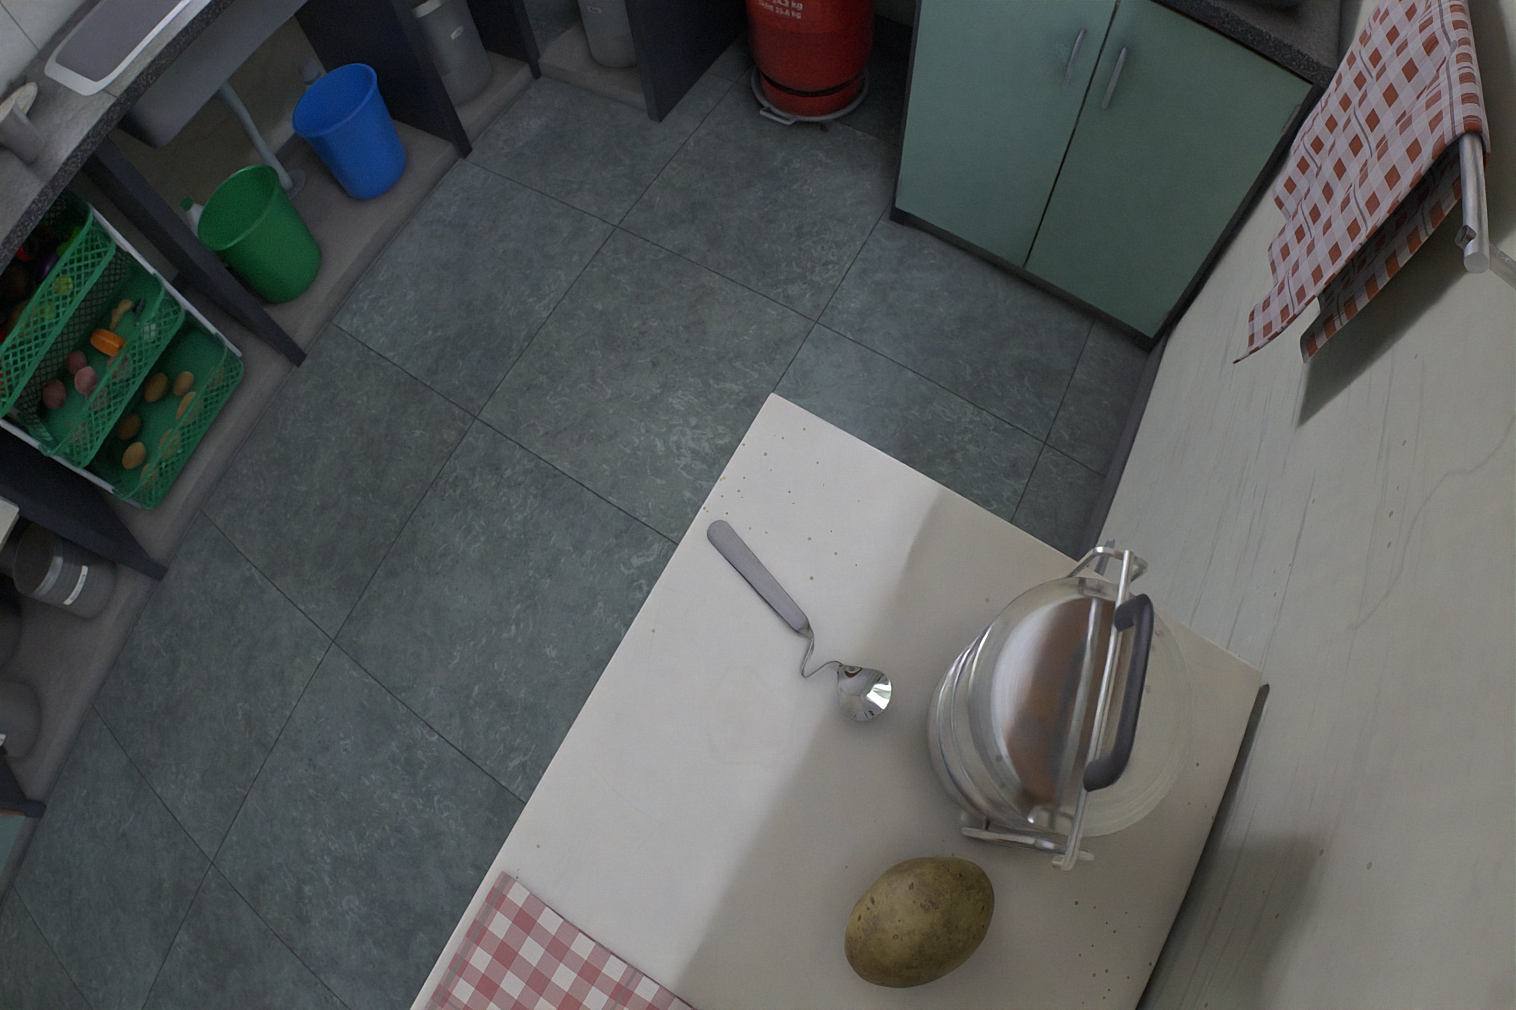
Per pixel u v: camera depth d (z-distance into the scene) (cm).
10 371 107.4
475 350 167.3
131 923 123.1
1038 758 33.6
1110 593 36.5
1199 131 107.2
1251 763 46.6
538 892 46.5
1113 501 137.8
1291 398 68.1
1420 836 26.6
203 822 131.6
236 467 160.3
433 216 182.7
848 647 51.5
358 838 131.0
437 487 155.9
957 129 138.0
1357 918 28.2
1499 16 40.5
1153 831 46.1
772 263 171.6
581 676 141.2
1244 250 111.0
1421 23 41.4
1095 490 149.8
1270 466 67.2
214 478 158.2
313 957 122.6
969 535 53.9
